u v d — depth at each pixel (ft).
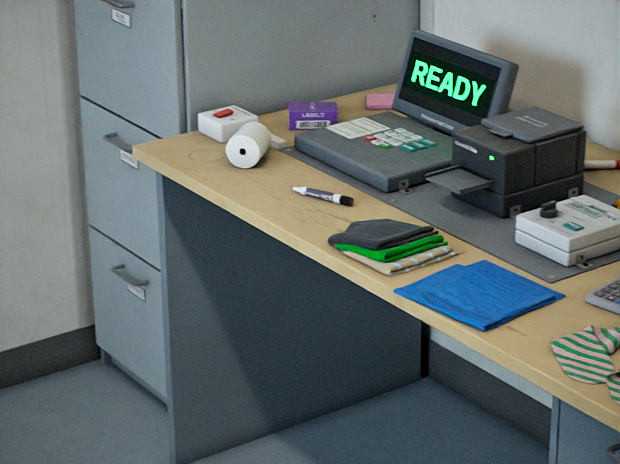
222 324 11.567
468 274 8.861
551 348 8.088
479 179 9.601
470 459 11.799
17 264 12.592
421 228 9.206
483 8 11.404
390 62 11.976
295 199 9.926
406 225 9.316
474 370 12.456
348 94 11.844
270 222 9.608
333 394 12.403
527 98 11.245
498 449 11.921
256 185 10.146
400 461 11.786
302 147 10.592
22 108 12.192
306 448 11.970
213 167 10.442
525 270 8.919
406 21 11.941
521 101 11.303
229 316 11.580
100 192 12.393
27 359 12.907
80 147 12.586
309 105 11.122
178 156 10.633
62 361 13.105
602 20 10.475
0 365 12.781
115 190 12.174
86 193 12.602
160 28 11.038
